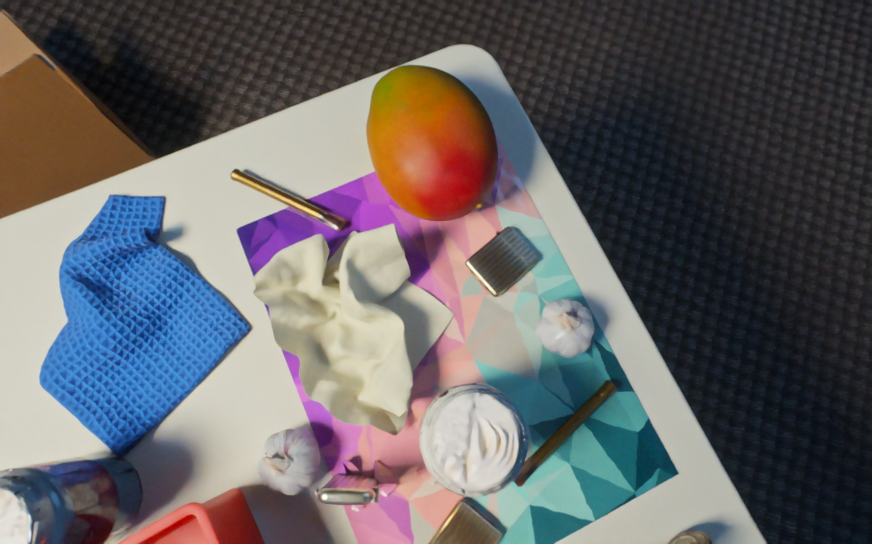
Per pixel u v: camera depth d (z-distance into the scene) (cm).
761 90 138.7
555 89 136.1
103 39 134.4
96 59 132.9
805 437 116.0
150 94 131.0
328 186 47.4
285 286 42.0
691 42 141.7
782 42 142.8
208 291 44.2
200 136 128.6
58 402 40.1
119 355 41.3
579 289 45.8
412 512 40.6
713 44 141.8
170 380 42.0
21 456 40.7
